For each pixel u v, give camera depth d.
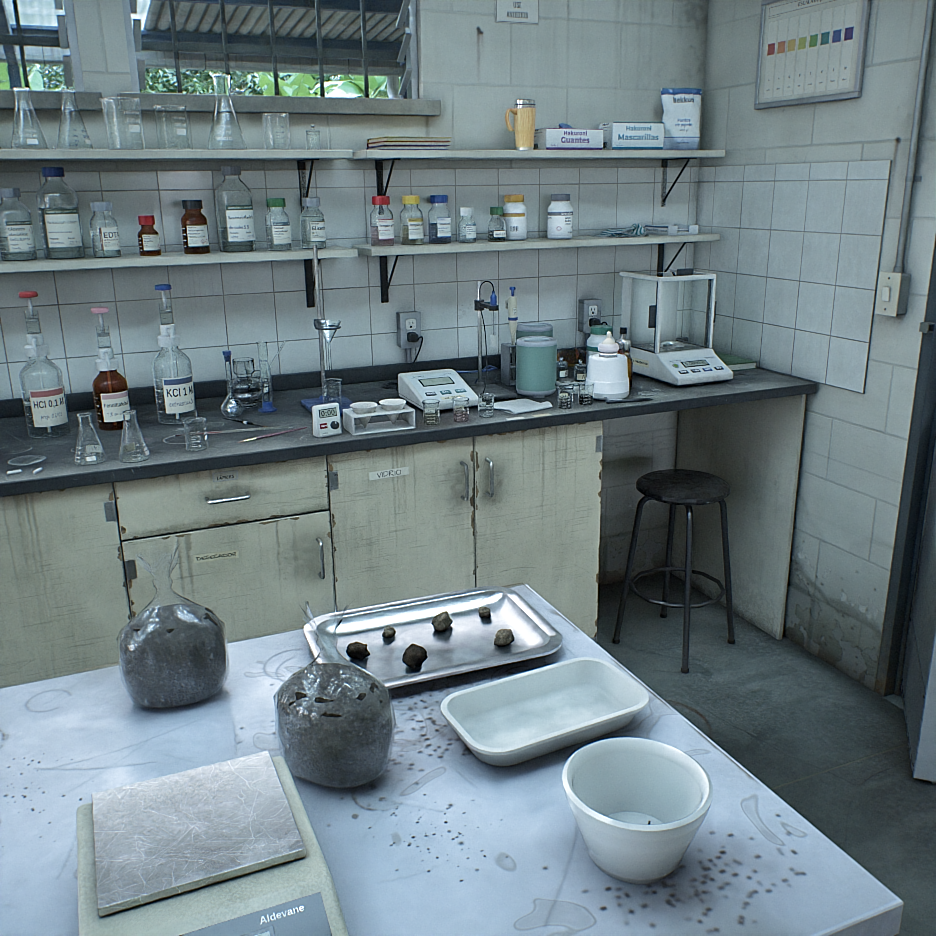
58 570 2.079
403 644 1.240
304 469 2.248
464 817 0.905
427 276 2.927
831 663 2.938
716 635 3.146
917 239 2.436
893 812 2.254
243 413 2.542
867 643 2.785
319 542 2.285
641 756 0.889
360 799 0.934
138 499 2.108
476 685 1.143
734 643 3.086
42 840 0.881
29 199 2.429
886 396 2.598
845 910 0.783
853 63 2.539
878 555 2.700
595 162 3.060
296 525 2.279
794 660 2.975
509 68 2.857
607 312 3.228
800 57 2.714
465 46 2.784
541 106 2.932
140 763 0.997
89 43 2.393
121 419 2.380
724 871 0.828
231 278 2.689
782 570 3.043
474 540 2.499
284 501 2.250
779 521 3.025
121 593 2.151
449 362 3.016
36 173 2.419
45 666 2.126
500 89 2.864
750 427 3.098
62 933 0.771
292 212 2.707
